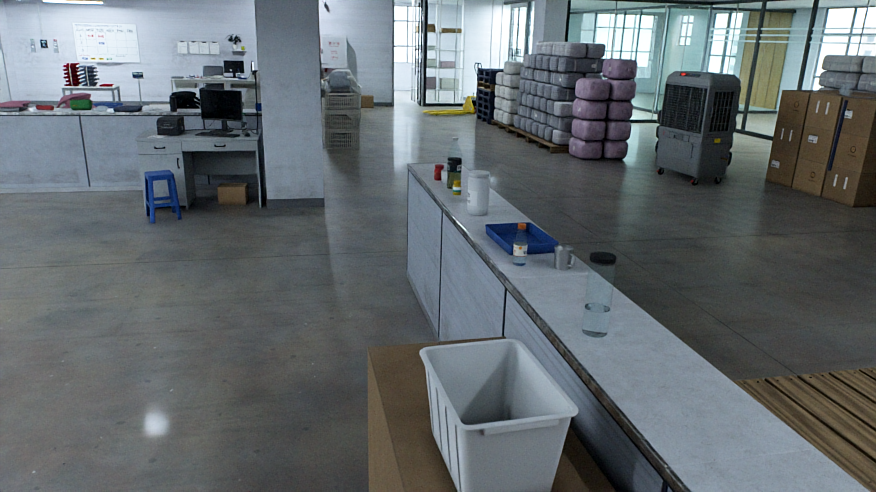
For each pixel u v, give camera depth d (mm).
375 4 16110
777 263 5586
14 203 6804
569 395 1993
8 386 3368
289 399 3319
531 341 2311
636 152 10952
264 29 6330
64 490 2626
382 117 14633
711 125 8286
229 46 15705
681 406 1693
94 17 14913
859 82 9210
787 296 4859
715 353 3936
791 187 8559
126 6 14980
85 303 4401
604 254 2027
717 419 1639
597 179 8750
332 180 8262
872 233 6565
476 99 15692
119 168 7389
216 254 5429
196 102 8121
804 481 1415
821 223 6883
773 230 6575
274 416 3169
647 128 14003
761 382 2441
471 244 3037
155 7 15111
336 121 10437
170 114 7314
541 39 13893
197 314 4278
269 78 6480
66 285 4696
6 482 2663
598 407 1795
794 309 4624
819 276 5299
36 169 7210
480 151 10641
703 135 8253
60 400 3255
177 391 3365
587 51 10304
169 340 3912
